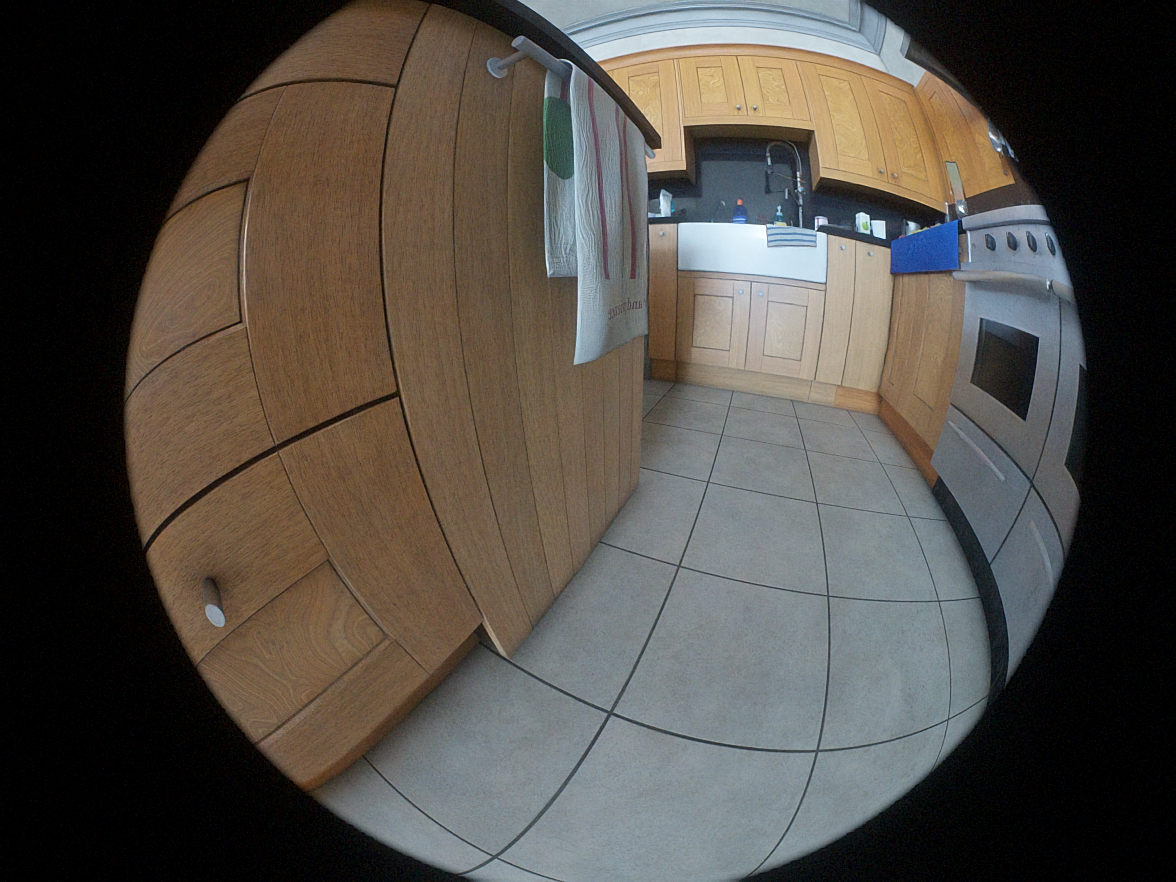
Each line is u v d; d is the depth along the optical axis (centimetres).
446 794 14.1
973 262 34.1
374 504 20.1
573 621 47.5
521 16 12.7
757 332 140.5
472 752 22.7
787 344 136.2
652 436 114.6
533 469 40.3
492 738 25.7
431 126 16.1
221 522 7.6
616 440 65.7
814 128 100.0
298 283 12.0
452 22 9.6
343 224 13.6
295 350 13.0
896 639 30.2
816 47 71.0
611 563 60.6
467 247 24.5
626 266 41.9
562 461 46.9
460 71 14.9
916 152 69.0
